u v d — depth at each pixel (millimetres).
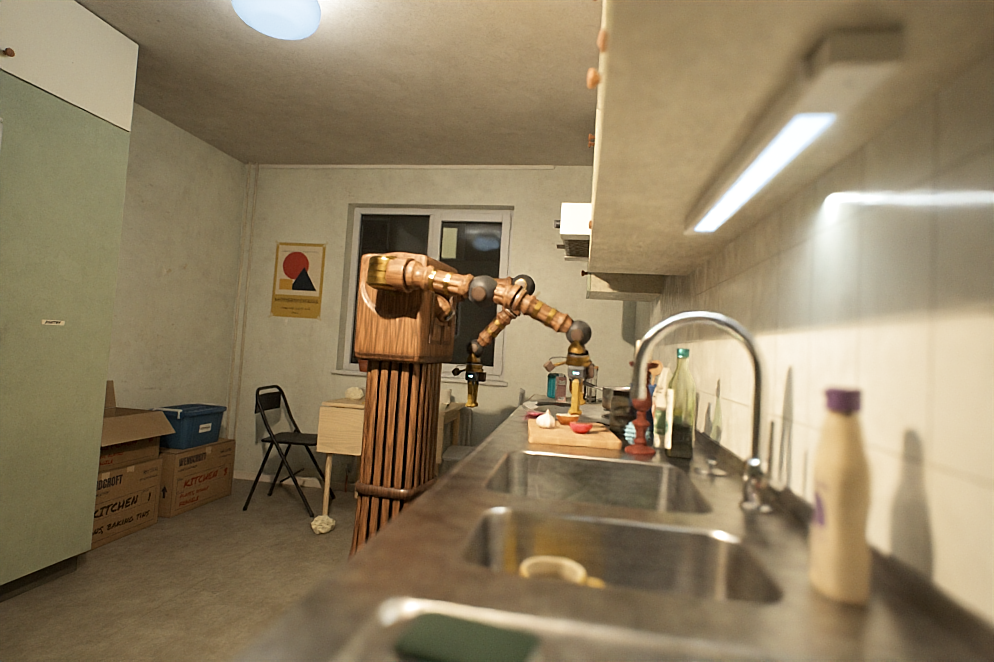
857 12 449
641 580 774
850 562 556
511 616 488
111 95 2456
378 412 1767
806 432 843
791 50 509
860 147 722
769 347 1029
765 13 458
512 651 383
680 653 454
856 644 476
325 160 4130
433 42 2425
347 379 4112
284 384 4197
